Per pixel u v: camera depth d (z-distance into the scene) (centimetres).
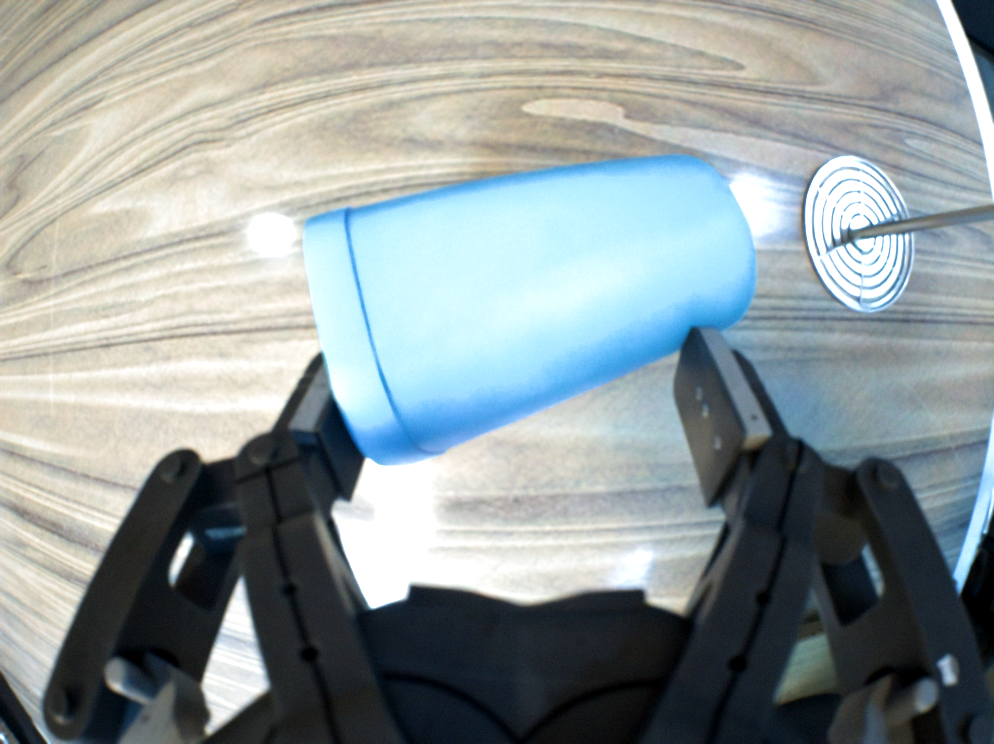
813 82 16.6
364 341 8.5
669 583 20.6
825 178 17.4
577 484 20.2
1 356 22.7
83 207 20.4
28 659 30.1
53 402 22.5
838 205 17.3
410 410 8.7
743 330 18.8
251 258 20.0
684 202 9.2
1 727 29.8
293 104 18.8
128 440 22.1
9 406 23.3
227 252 20.0
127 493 22.7
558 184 9.4
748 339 18.8
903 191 16.9
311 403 8.3
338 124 18.8
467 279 8.8
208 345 20.7
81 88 19.3
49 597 26.1
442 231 9.0
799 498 5.8
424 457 10.5
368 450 8.8
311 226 9.3
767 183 17.7
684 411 10.3
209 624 6.4
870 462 6.1
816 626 19.8
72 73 19.2
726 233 9.1
